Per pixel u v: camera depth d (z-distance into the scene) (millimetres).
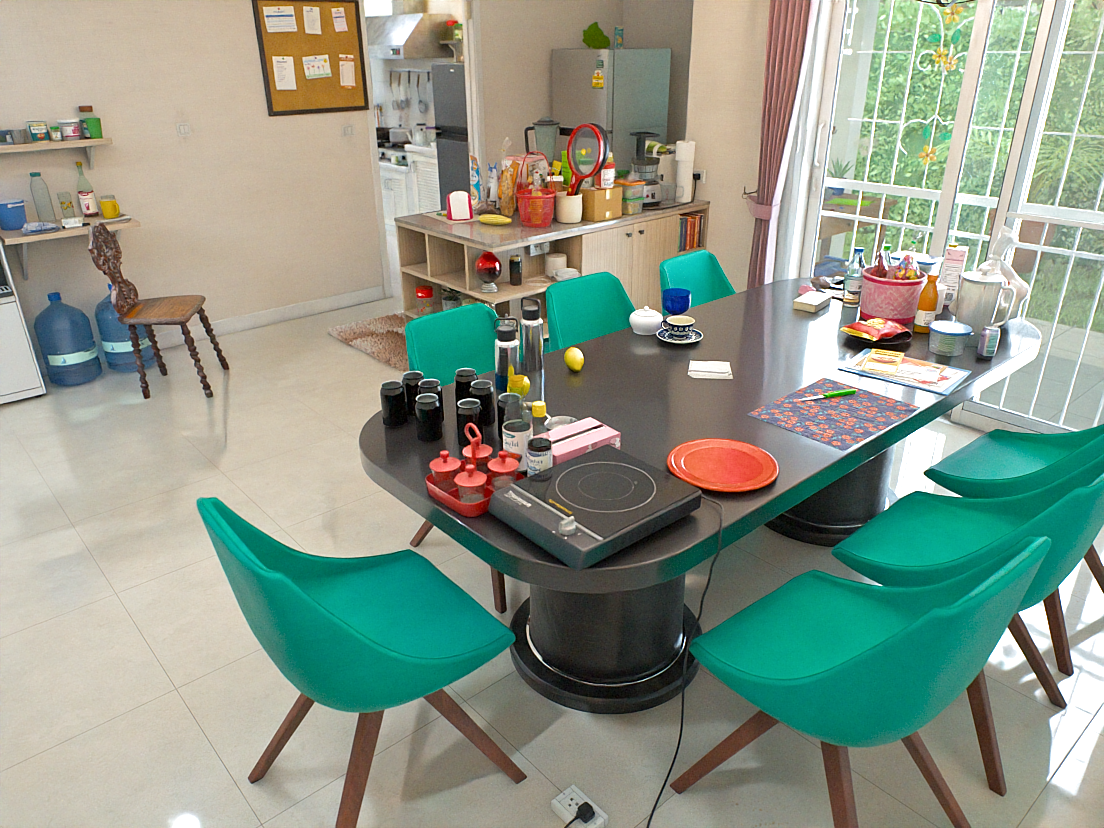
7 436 3872
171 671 2409
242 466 3573
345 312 5597
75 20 4163
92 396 4303
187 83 4599
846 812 1670
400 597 1996
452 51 7376
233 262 5093
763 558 2902
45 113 4204
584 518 1644
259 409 4128
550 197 3926
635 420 2209
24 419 4046
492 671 2396
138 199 4622
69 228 4168
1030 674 2362
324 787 2028
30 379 4226
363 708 1635
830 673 1494
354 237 5590
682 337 2769
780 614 1922
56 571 2873
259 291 5264
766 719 1816
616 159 6020
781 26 3718
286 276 5354
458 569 2860
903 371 2481
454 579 2807
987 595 1338
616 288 3227
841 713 1500
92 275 4589
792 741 2146
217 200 4910
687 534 1699
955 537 2208
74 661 2453
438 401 2073
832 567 2848
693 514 1770
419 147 7160
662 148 4527
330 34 5030
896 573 1993
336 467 3556
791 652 1803
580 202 4039
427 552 2957
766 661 1776
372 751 1792
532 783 2033
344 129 5288
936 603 1786
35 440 3830
